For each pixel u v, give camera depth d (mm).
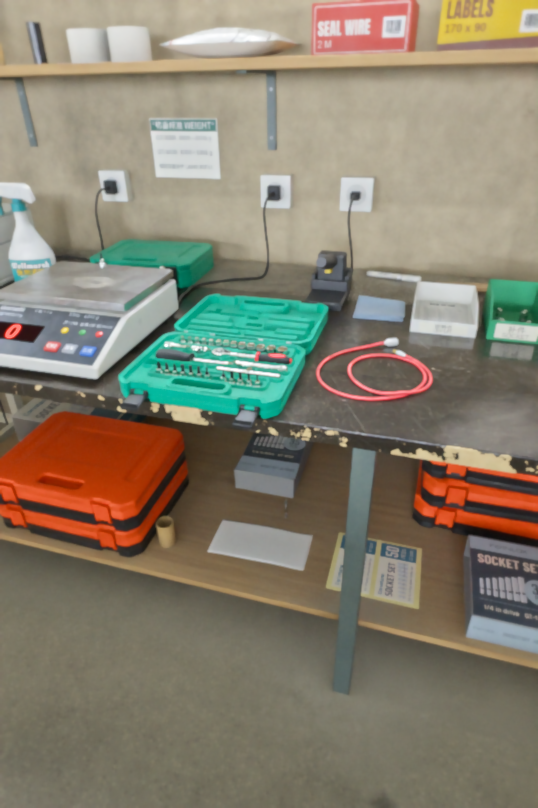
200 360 947
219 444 1744
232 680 1280
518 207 1296
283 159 1396
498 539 1345
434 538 1372
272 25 1248
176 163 1478
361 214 1411
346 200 1371
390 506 1477
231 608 1455
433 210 1355
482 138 1244
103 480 1320
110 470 1354
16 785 1097
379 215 1399
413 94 1238
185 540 1382
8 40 1441
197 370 895
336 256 1229
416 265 1438
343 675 1207
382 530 1400
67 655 1344
